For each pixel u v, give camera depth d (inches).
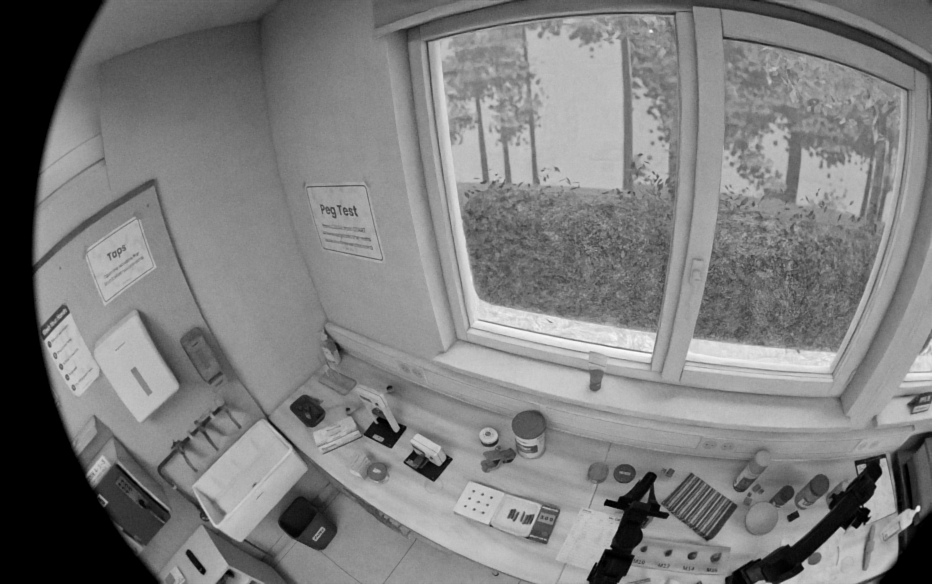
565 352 44.17
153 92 22.18
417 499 36.30
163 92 23.93
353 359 62.46
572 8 24.97
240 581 21.42
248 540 34.49
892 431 20.59
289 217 51.96
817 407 28.65
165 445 24.50
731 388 35.31
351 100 35.21
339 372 58.94
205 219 36.19
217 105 34.00
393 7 26.97
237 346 42.66
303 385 55.08
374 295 49.93
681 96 25.08
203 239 36.20
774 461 32.67
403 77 33.60
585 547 29.12
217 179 37.24
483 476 39.93
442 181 40.43
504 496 35.96
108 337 17.12
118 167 19.60
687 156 27.21
